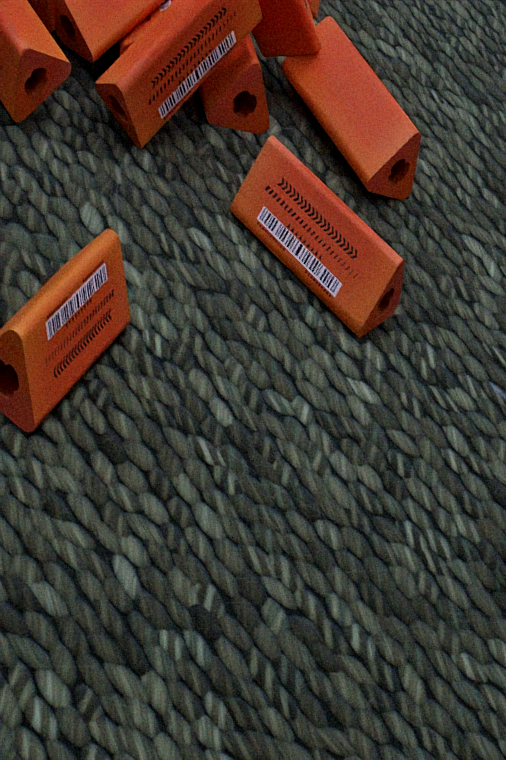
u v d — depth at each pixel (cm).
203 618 41.1
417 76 62.9
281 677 40.7
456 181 59.1
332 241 51.3
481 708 42.5
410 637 43.3
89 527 41.6
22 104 51.3
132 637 39.7
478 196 59.0
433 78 63.3
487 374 52.3
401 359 51.1
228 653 40.6
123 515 42.4
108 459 43.5
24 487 41.6
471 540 46.8
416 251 55.3
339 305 51.0
